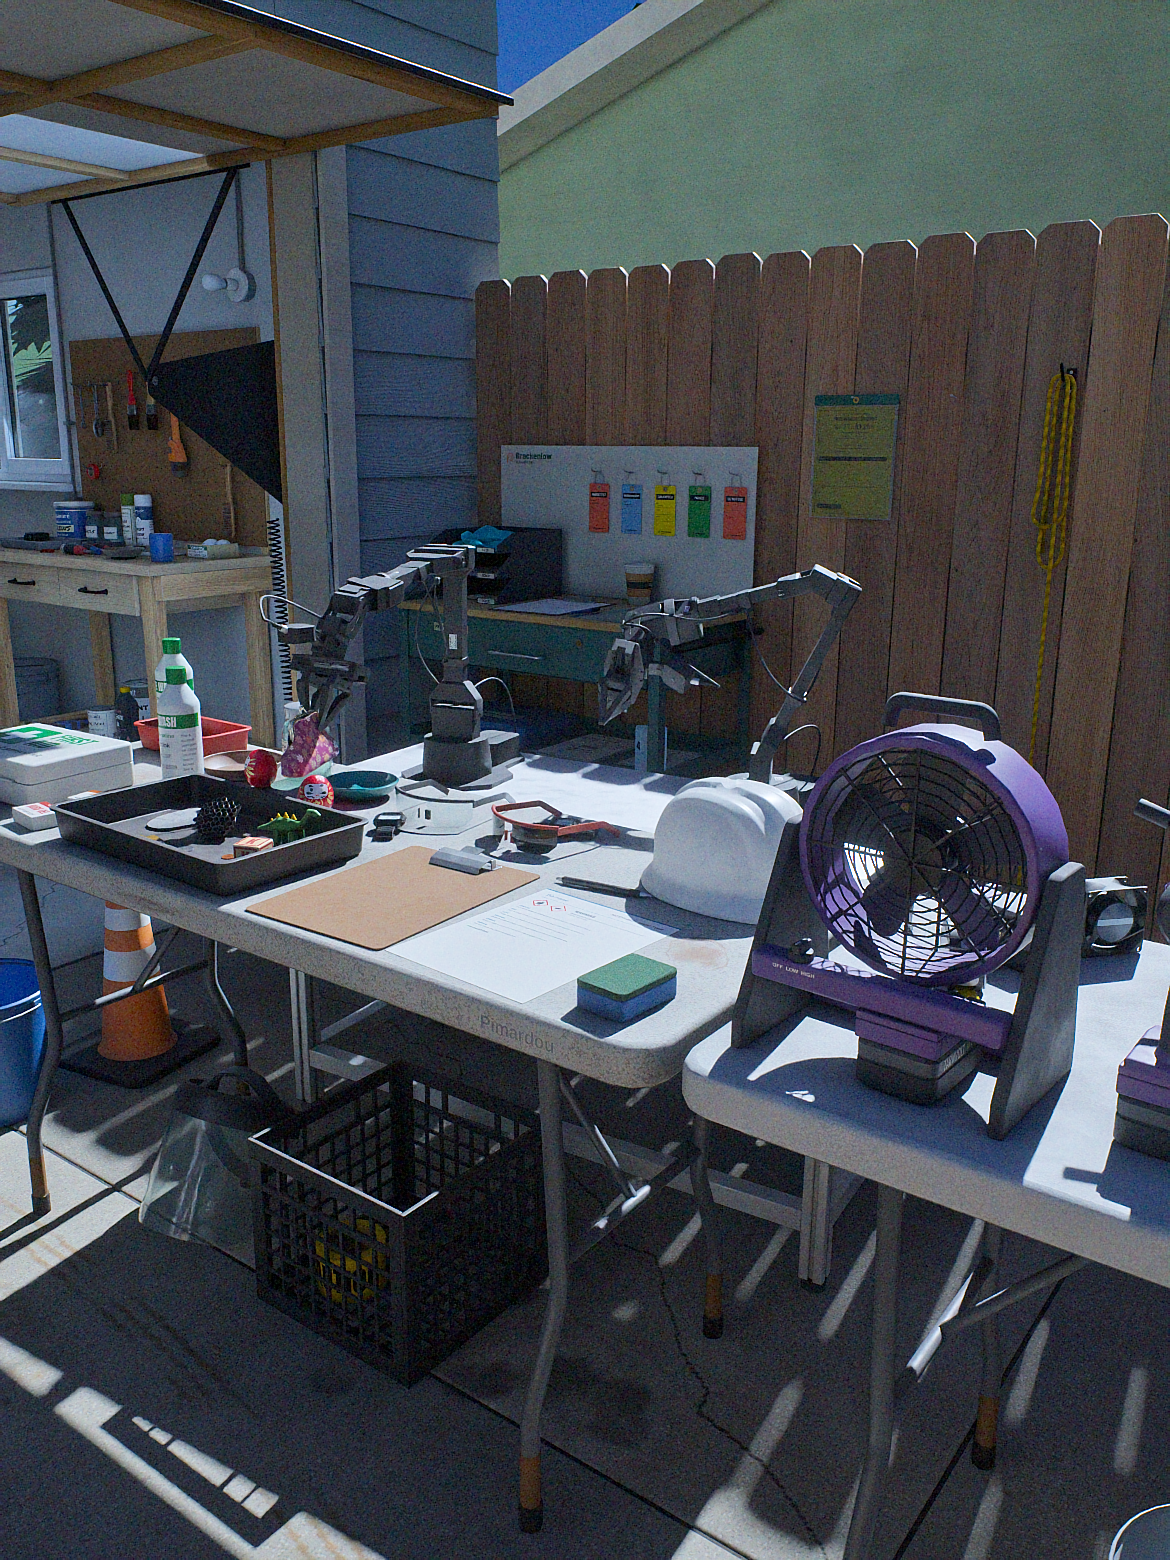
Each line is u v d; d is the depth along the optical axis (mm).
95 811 1891
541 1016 1284
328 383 3510
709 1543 1549
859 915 1248
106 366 5026
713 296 3439
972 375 3065
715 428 3510
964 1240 2143
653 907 1588
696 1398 1784
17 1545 1540
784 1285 2026
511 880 1674
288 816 1796
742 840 1555
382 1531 1563
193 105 2982
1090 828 3108
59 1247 2111
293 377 3588
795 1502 1610
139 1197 2252
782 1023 1271
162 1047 2744
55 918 3568
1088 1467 1668
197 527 4883
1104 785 3070
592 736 3768
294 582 3756
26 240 5224
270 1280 1964
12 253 5301
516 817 1967
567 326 3737
